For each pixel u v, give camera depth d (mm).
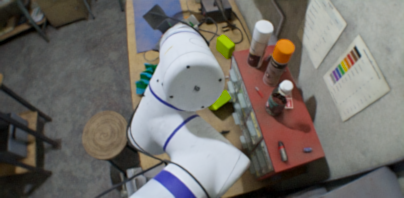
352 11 447
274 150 633
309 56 686
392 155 409
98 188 1570
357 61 475
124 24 2296
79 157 1671
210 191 357
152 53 1110
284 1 746
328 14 534
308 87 742
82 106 1871
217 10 1115
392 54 366
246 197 1569
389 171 396
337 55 549
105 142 1180
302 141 644
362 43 443
